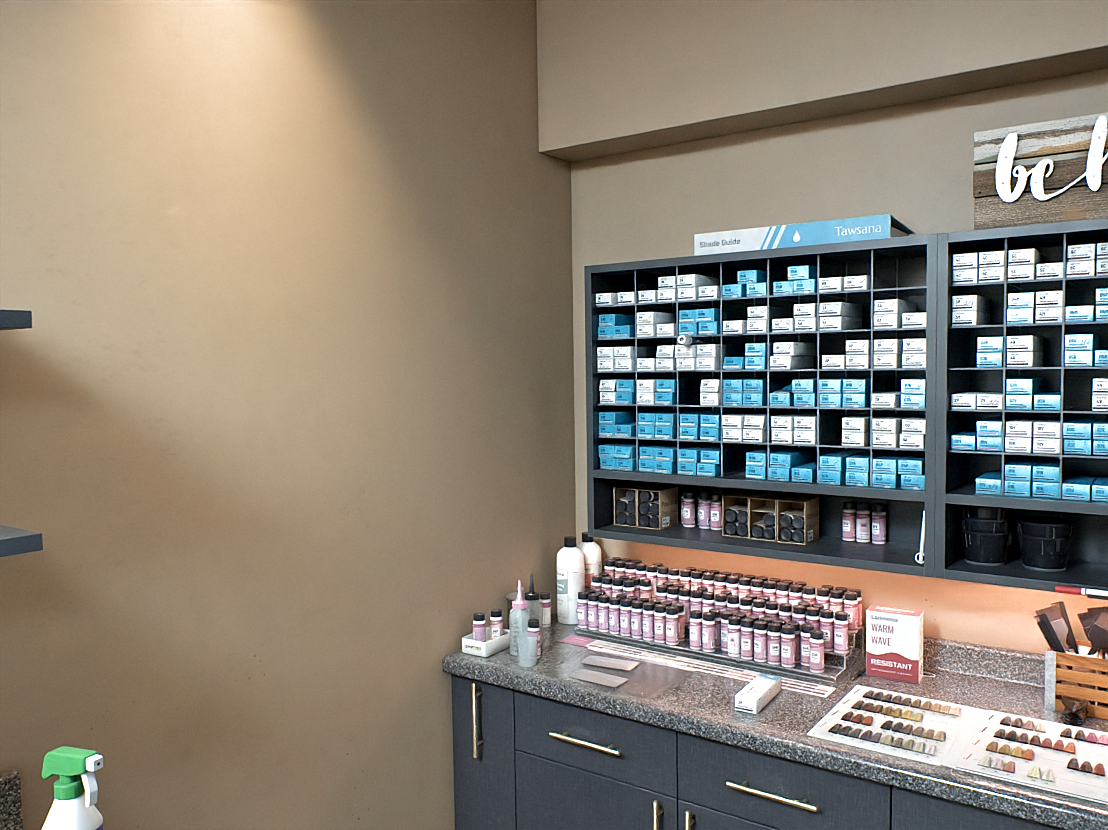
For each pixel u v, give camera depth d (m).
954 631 2.173
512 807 2.245
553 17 2.552
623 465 2.436
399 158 2.157
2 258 1.443
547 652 2.349
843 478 2.107
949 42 1.950
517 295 2.545
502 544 2.514
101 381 1.579
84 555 1.561
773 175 2.375
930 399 1.939
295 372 1.921
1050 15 1.836
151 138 1.645
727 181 2.452
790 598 2.305
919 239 1.934
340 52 2.002
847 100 2.133
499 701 2.251
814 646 2.121
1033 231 1.806
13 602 1.468
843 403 2.084
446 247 2.299
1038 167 1.799
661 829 1.993
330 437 2.003
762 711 1.930
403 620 2.202
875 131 2.216
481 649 2.317
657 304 2.435
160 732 1.684
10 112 1.448
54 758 1.185
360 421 2.074
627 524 2.532
